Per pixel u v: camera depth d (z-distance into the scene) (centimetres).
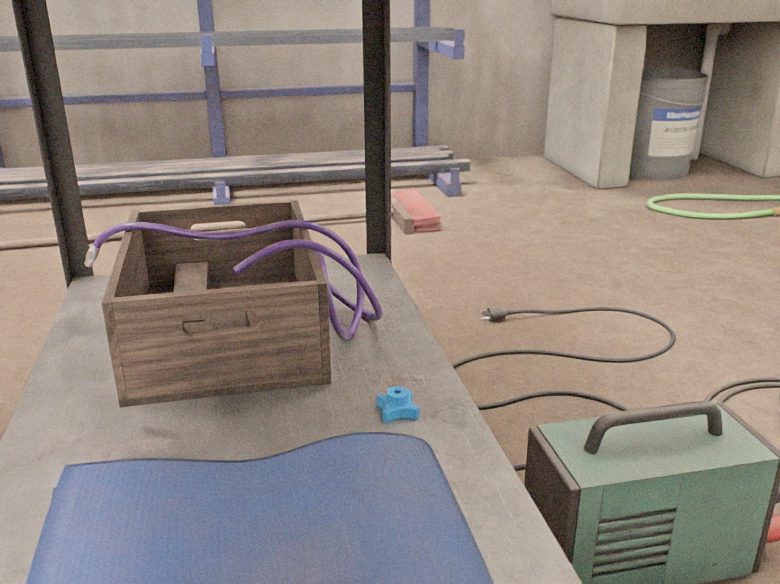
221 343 90.8
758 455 90.3
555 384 142.7
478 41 288.9
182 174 256.8
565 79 281.4
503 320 168.3
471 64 291.8
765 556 101.2
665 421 97.1
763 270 195.0
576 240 216.6
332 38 245.0
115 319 86.8
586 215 237.9
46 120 119.0
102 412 90.4
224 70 273.4
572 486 85.1
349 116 289.6
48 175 119.6
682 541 91.8
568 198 255.2
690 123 268.8
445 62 289.4
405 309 116.9
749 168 284.0
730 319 168.3
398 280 127.6
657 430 95.2
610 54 247.3
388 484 72.2
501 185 270.4
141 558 62.6
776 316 169.7
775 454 90.7
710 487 89.2
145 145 277.7
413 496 71.1
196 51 268.9
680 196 252.6
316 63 279.3
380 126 130.9
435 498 71.8
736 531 93.2
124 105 270.8
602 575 91.5
